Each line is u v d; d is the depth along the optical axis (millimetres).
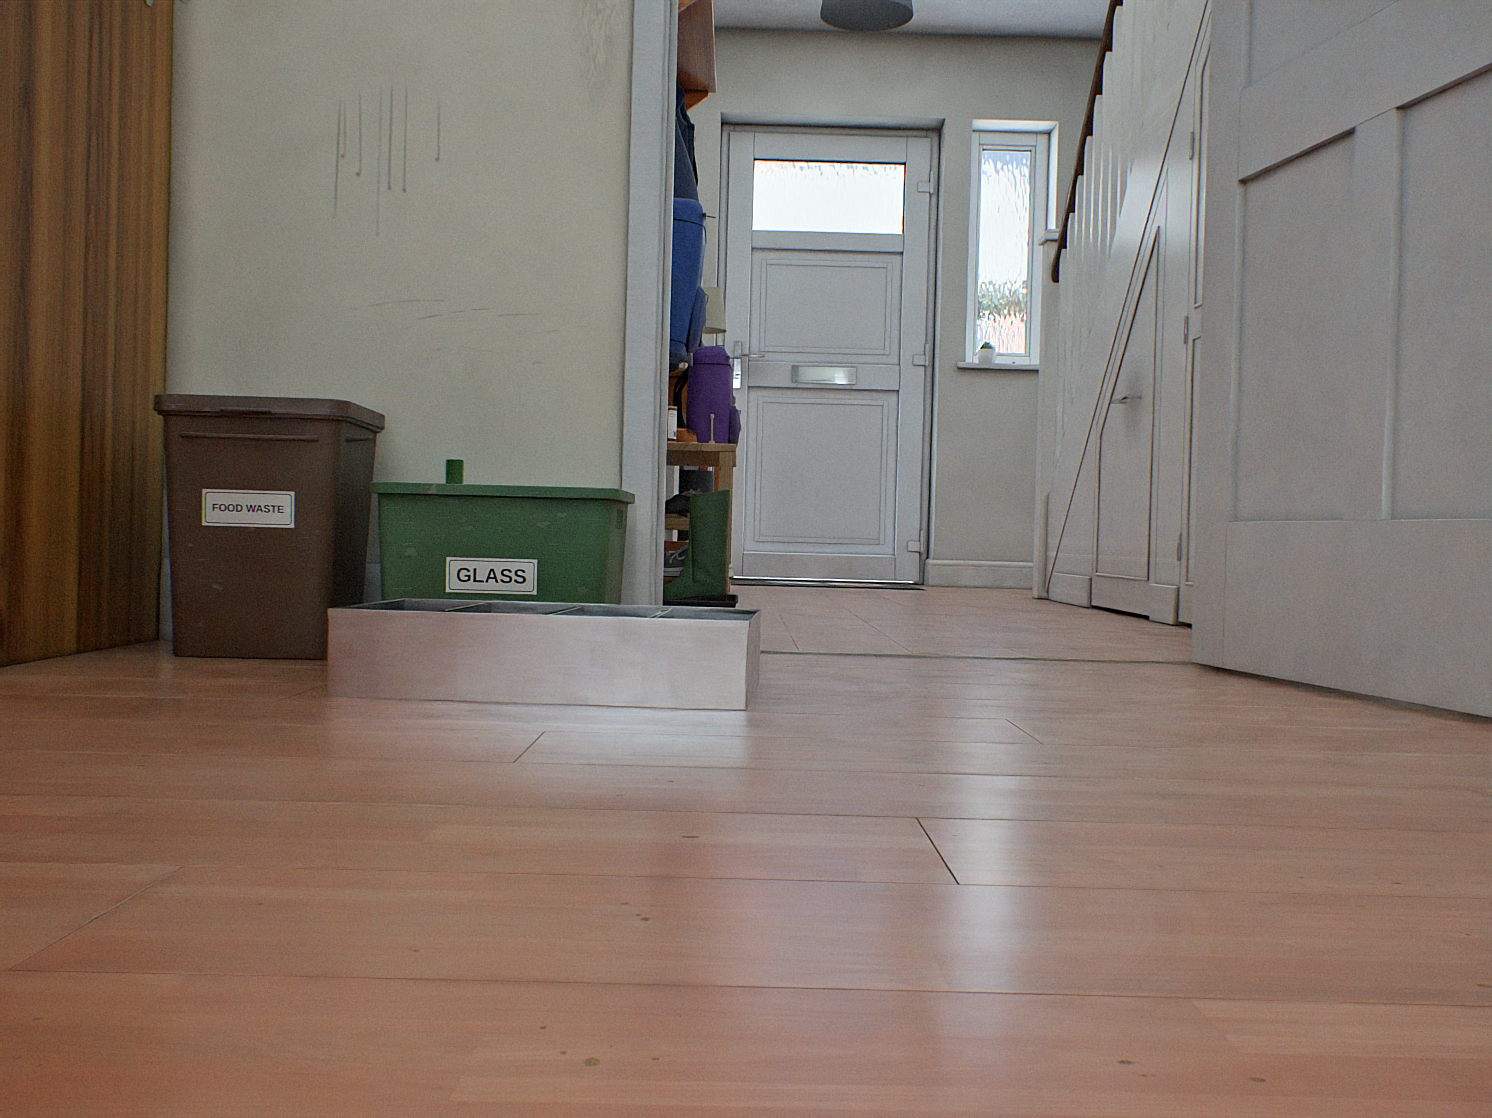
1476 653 1746
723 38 6521
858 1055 555
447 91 2432
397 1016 585
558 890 798
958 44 6530
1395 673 1898
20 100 1922
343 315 2434
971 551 6552
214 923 715
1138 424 4158
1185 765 1323
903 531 6708
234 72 2429
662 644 1654
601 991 623
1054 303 5324
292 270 2433
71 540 2099
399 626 1669
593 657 1658
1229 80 2362
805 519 6736
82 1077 514
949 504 6549
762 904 779
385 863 851
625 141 2435
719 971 657
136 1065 526
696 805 1060
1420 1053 575
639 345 2425
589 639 1658
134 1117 480
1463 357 1804
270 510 2116
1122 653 2704
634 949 688
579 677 1659
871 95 6529
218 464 2110
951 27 6436
